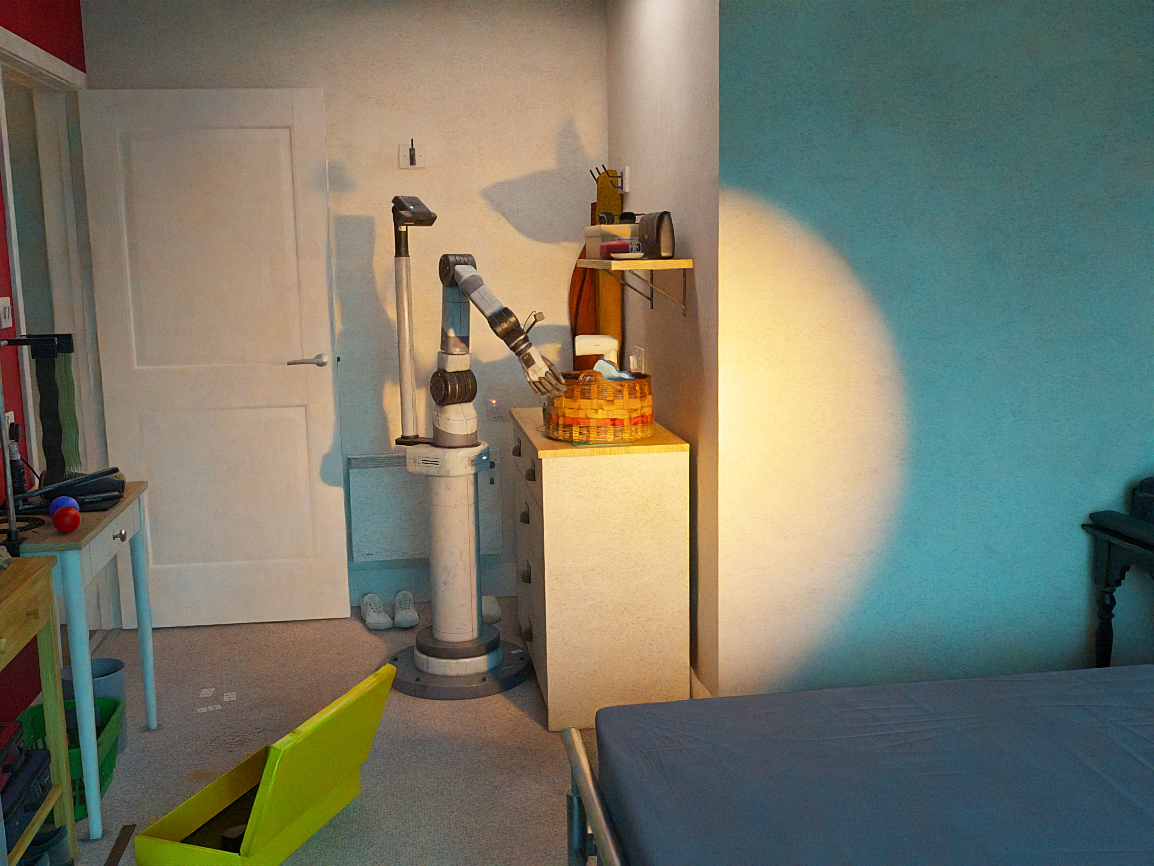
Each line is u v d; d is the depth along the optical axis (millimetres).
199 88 4292
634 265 3268
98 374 4284
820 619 3229
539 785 3070
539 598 3507
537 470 3413
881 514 3207
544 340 4623
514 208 4526
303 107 4167
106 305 4199
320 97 4168
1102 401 3251
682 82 3332
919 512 3223
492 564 4725
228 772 2968
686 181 3334
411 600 4465
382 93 4389
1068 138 3118
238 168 4177
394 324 4528
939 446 3201
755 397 3103
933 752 2029
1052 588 3319
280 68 4322
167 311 4228
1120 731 2100
